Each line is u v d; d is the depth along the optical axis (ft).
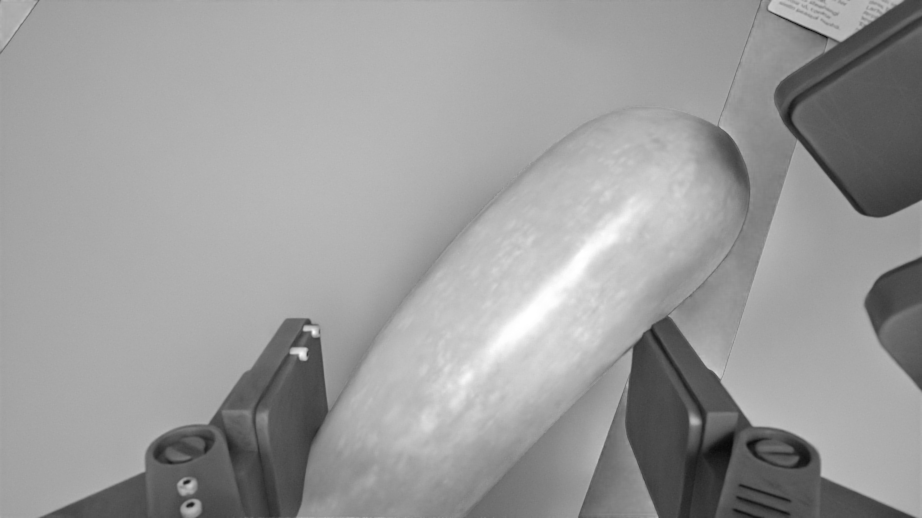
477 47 0.938
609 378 0.785
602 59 0.916
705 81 0.893
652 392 0.400
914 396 0.751
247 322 0.843
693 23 0.922
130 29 0.998
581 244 0.386
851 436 0.744
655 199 0.392
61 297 0.874
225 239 0.880
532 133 0.890
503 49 0.934
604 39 0.925
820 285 0.798
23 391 0.839
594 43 0.925
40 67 0.991
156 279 0.871
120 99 0.961
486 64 0.929
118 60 0.982
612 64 0.912
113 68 0.979
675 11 0.930
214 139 0.928
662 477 0.379
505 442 0.396
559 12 0.945
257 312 0.846
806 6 0.913
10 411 0.832
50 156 0.942
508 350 0.380
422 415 0.380
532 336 0.381
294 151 0.912
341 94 0.933
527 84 0.914
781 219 0.827
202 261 0.873
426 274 0.437
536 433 0.410
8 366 0.851
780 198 0.835
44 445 0.816
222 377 0.824
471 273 0.403
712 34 0.914
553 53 0.925
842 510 0.287
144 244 0.888
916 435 0.739
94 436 0.814
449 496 0.393
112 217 0.904
